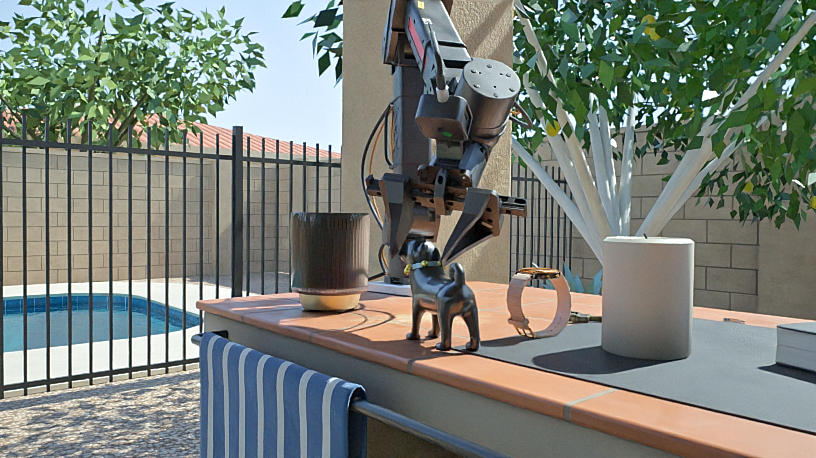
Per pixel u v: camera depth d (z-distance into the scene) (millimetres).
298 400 564
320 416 535
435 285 560
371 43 1331
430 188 642
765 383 448
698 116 2433
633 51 2355
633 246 521
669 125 2603
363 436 521
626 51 2016
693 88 2358
